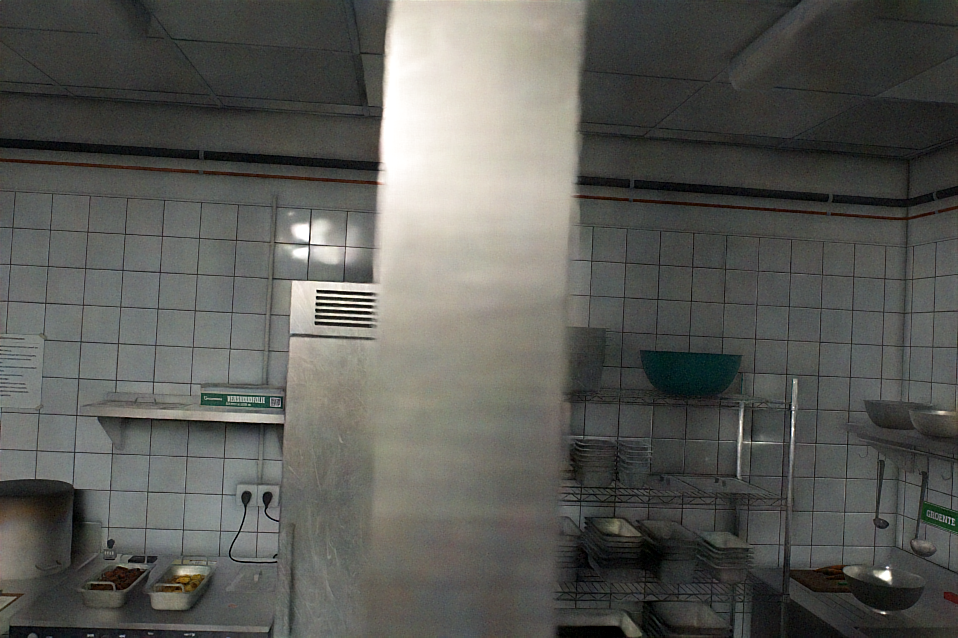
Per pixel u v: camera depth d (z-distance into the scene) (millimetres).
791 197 3416
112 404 2962
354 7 2188
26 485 2947
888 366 3487
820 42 2019
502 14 885
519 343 879
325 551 2444
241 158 3201
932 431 2949
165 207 3214
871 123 3022
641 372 3382
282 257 3253
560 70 890
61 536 2888
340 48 2512
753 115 3005
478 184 879
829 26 1916
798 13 1999
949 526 3132
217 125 3246
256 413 2956
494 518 872
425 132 875
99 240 3186
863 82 2575
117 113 3209
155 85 2989
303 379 2449
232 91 3025
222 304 3226
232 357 3225
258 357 3235
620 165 3400
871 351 3482
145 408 2925
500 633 870
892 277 3498
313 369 2452
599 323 3370
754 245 3442
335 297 2467
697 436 3399
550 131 888
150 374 3194
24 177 3170
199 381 3211
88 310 3176
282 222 3256
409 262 870
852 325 3476
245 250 3240
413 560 863
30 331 3154
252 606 2635
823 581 3169
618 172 3398
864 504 3463
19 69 2859
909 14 2041
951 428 2912
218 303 3225
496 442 874
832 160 3490
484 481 872
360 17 2256
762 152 3461
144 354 3194
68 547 2942
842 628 2684
